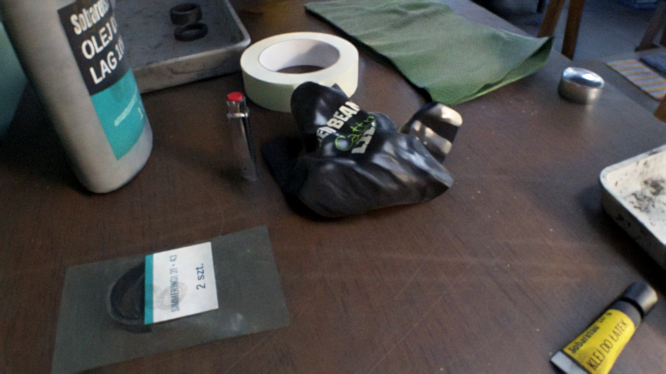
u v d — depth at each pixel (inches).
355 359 8.26
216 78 16.81
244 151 11.40
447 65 17.15
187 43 19.44
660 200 11.28
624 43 101.44
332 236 10.64
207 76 16.56
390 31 19.57
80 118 10.02
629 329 7.83
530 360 8.07
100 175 11.27
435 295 9.31
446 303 9.15
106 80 10.28
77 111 9.87
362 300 9.27
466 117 14.49
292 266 9.98
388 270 9.85
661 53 69.26
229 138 13.76
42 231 10.82
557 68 17.40
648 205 11.14
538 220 10.89
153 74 15.53
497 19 21.51
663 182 11.86
